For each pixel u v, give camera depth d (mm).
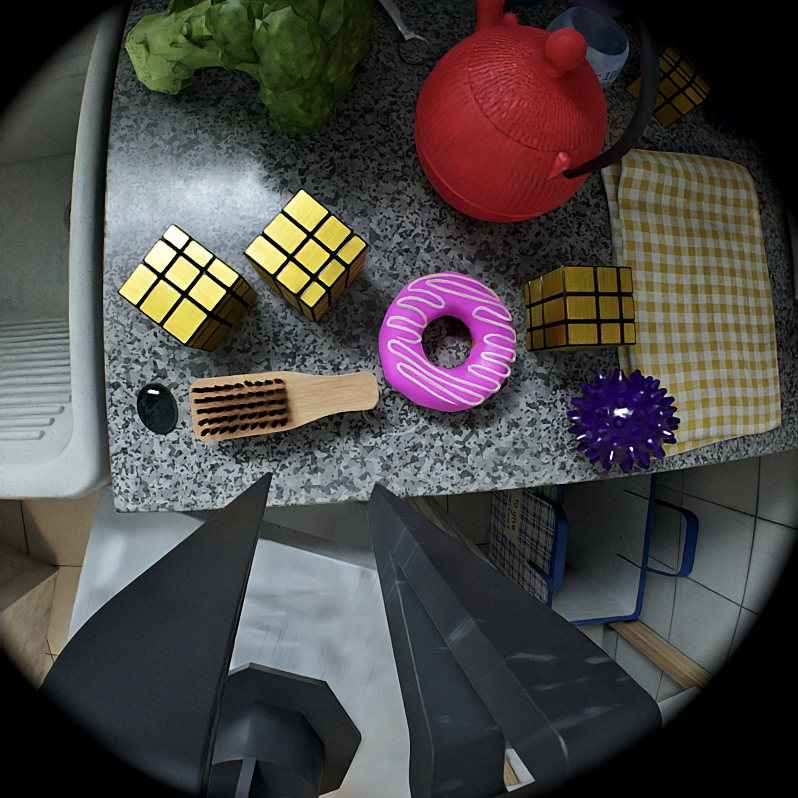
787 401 351
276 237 244
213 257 241
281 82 217
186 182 293
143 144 290
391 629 89
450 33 313
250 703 380
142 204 290
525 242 320
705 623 754
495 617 64
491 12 220
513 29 205
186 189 293
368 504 112
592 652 58
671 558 881
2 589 896
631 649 996
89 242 290
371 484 309
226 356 297
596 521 1059
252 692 383
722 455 341
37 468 287
